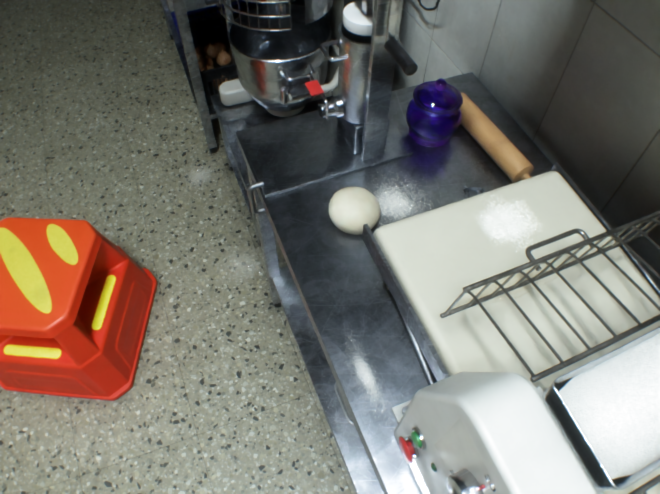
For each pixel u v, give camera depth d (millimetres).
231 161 2064
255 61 1440
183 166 2227
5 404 1607
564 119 1051
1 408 1598
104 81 2570
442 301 760
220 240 2004
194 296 1860
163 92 2516
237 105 1869
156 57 2686
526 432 434
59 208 2086
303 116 1183
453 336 728
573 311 752
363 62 910
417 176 1081
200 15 2246
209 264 1940
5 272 1410
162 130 2357
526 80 1127
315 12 1335
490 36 1196
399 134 1142
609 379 478
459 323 740
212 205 2104
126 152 2274
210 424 1596
